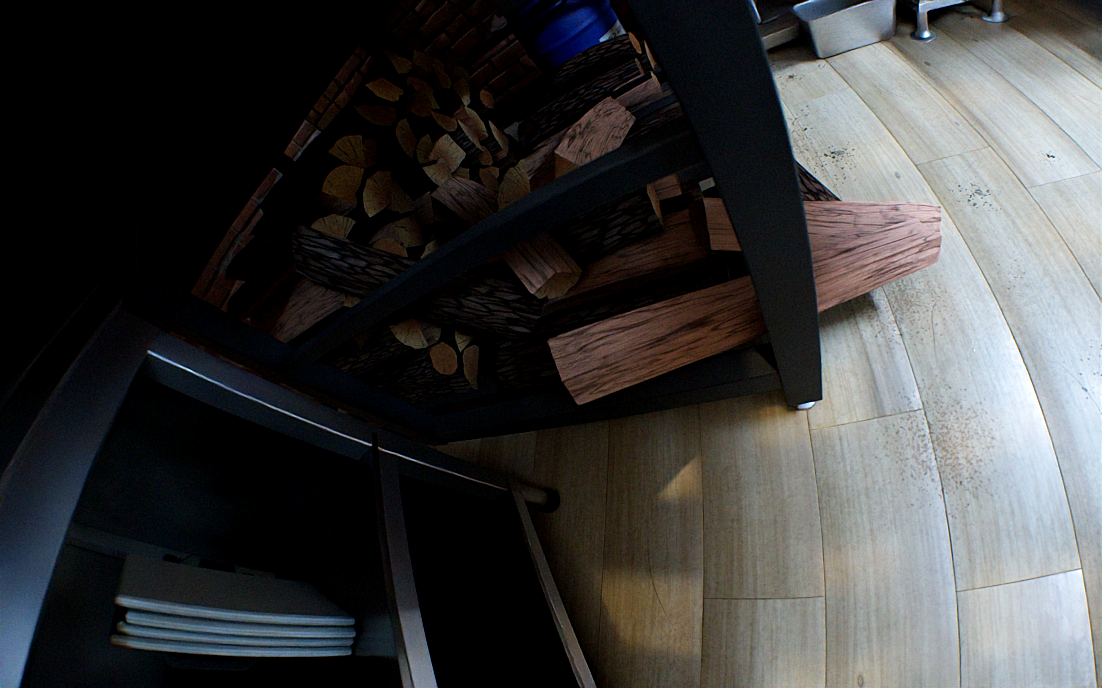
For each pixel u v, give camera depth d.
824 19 0.753
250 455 0.453
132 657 0.353
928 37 0.655
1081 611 0.226
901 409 0.501
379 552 0.393
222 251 1.491
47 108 0.114
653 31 0.162
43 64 0.091
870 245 0.457
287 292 0.694
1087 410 0.300
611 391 0.536
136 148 0.205
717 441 0.678
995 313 0.438
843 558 0.474
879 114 0.698
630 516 0.717
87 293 0.227
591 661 0.627
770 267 0.314
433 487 0.658
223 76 0.377
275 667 0.447
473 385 0.848
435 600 0.681
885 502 0.468
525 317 0.657
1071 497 0.286
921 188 0.586
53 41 0.088
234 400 0.361
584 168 0.284
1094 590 0.224
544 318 0.727
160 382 0.304
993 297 0.447
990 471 0.381
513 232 0.333
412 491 0.644
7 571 0.098
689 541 0.631
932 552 0.397
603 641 0.634
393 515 0.444
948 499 0.409
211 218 1.012
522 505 0.700
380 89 0.709
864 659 0.392
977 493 0.384
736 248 0.493
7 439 0.125
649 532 0.681
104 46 0.126
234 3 0.254
